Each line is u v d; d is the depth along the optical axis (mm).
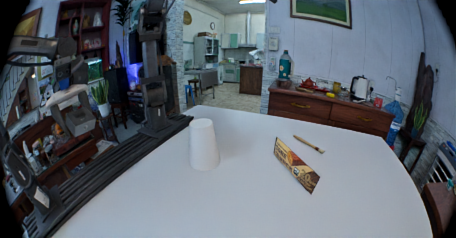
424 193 158
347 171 350
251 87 4092
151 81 435
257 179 353
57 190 161
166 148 463
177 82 1975
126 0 1481
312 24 1107
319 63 1250
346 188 293
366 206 224
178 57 1864
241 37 5513
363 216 203
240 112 772
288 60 1230
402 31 587
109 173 287
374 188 265
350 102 903
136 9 1672
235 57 5965
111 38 1718
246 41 5519
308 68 1317
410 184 213
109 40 1696
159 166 380
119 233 178
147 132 482
